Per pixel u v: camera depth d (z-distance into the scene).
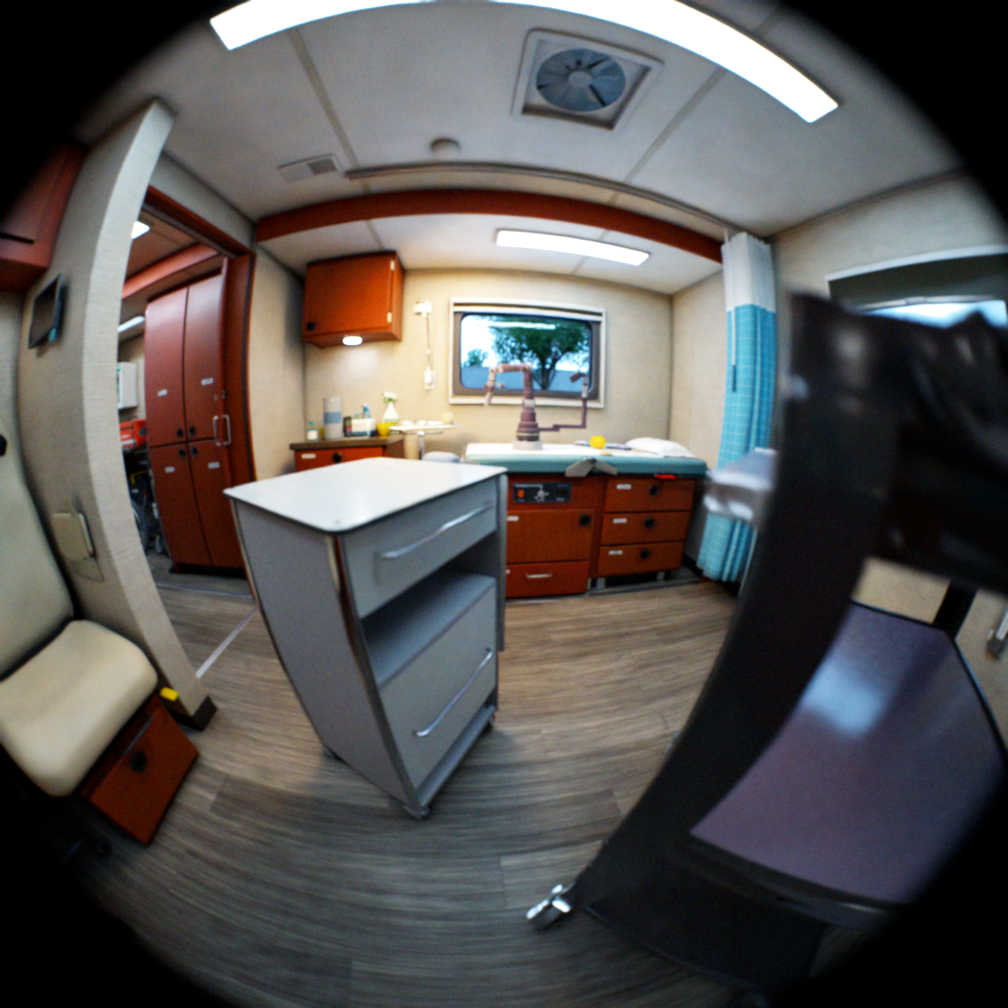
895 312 0.052
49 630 0.311
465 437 2.132
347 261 1.437
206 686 0.859
